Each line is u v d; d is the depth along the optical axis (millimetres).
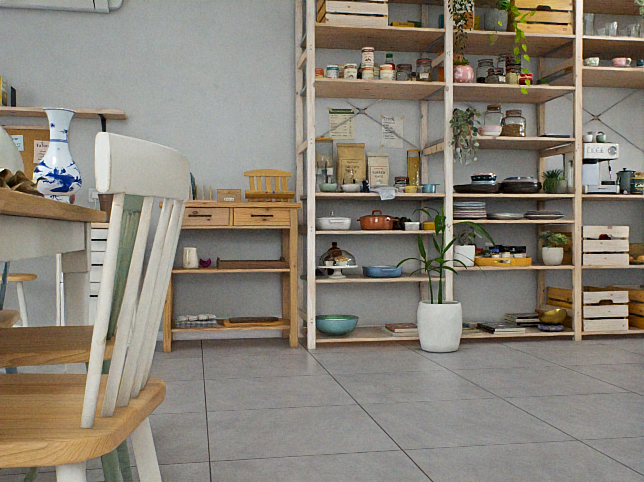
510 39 4474
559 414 2676
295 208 4201
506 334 4388
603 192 4548
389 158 4773
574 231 4468
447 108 4302
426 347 4066
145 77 4482
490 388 3116
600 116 5046
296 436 2391
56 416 923
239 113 4590
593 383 3221
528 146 4738
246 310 4611
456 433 2424
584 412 2707
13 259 1211
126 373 969
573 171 4477
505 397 2948
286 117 4645
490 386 3156
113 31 4444
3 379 1158
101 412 923
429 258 4831
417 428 2485
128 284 905
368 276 4376
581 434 2415
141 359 1022
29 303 4373
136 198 1542
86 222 2000
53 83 4384
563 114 4995
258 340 4503
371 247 4757
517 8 4412
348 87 4356
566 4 4461
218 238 4574
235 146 4587
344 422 2564
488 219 4575
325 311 4705
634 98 5091
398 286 4793
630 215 5096
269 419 2608
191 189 4540
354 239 4735
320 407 2783
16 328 1771
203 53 4545
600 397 2951
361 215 4742
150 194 891
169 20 4505
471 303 4888
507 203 4928
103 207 3898
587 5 4828
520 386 3157
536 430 2462
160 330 4515
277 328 4191
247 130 4600
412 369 3545
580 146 4461
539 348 4179
